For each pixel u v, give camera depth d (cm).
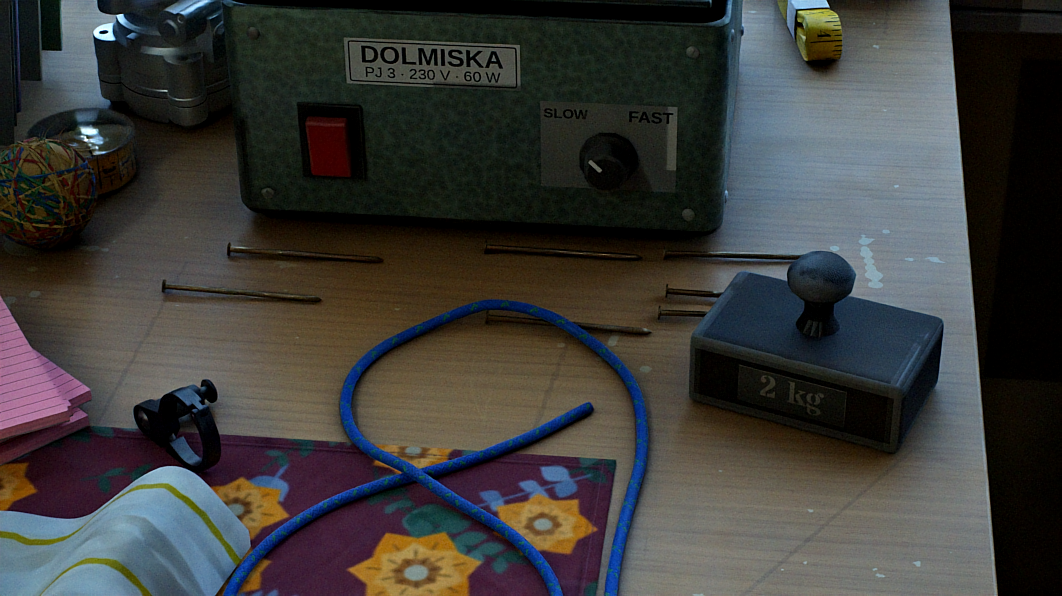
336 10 110.2
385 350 107.6
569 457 100.4
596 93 110.8
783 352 100.6
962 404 103.6
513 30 109.5
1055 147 172.7
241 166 116.2
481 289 112.7
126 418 103.6
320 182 115.8
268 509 97.5
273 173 115.8
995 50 168.8
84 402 103.4
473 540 95.5
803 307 103.7
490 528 96.2
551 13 119.0
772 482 98.8
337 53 111.4
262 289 113.0
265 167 115.7
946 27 137.5
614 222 114.8
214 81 127.4
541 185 114.1
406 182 115.1
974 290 180.8
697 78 109.7
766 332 102.0
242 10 110.8
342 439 102.0
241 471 99.9
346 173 114.4
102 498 98.4
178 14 122.8
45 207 113.3
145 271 114.6
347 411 102.9
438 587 92.9
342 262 115.1
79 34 138.4
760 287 105.2
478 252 115.7
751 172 122.4
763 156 124.0
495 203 115.1
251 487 98.9
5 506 98.0
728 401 102.9
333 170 114.3
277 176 115.9
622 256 114.6
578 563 94.1
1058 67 169.0
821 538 95.4
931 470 99.4
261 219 118.9
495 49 110.2
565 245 116.2
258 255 115.8
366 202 116.1
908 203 119.3
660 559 94.4
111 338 109.3
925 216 118.2
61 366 107.3
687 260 114.7
